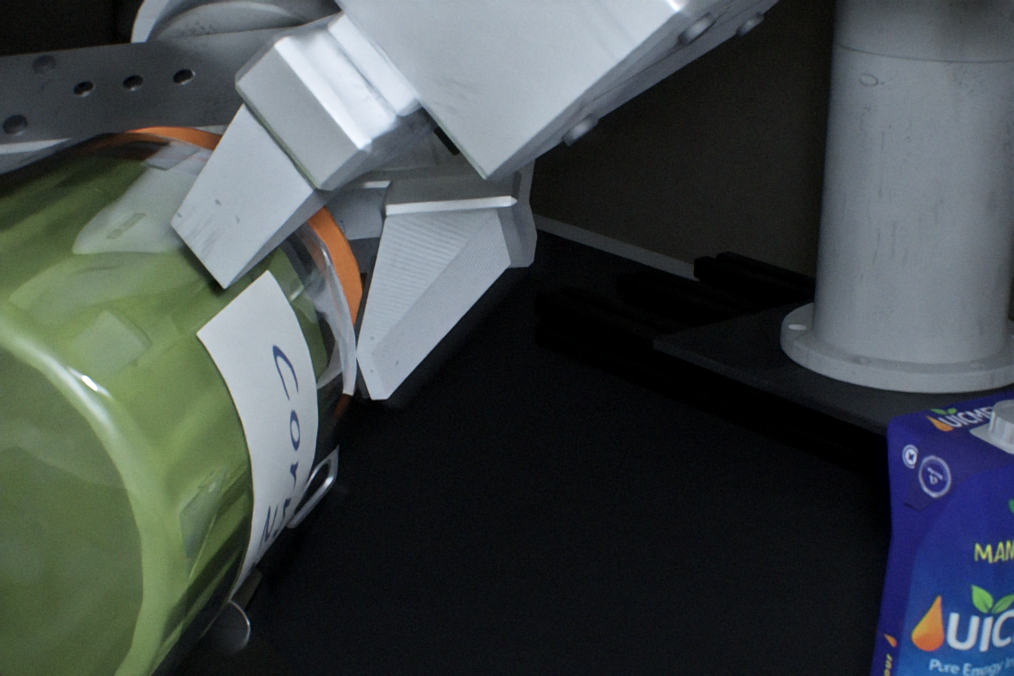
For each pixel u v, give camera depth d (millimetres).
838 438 870
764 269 1076
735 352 912
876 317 872
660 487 842
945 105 831
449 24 259
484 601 730
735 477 854
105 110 447
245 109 274
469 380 973
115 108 446
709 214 2928
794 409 883
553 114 258
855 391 862
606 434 903
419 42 262
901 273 860
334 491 830
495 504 820
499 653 689
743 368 890
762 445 893
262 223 290
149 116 441
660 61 286
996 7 821
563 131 271
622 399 950
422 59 262
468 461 867
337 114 261
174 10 465
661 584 747
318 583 742
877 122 845
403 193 424
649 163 3019
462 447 884
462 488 837
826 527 803
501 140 262
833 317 891
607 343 989
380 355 397
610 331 977
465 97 262
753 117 2808
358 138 261
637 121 3022
